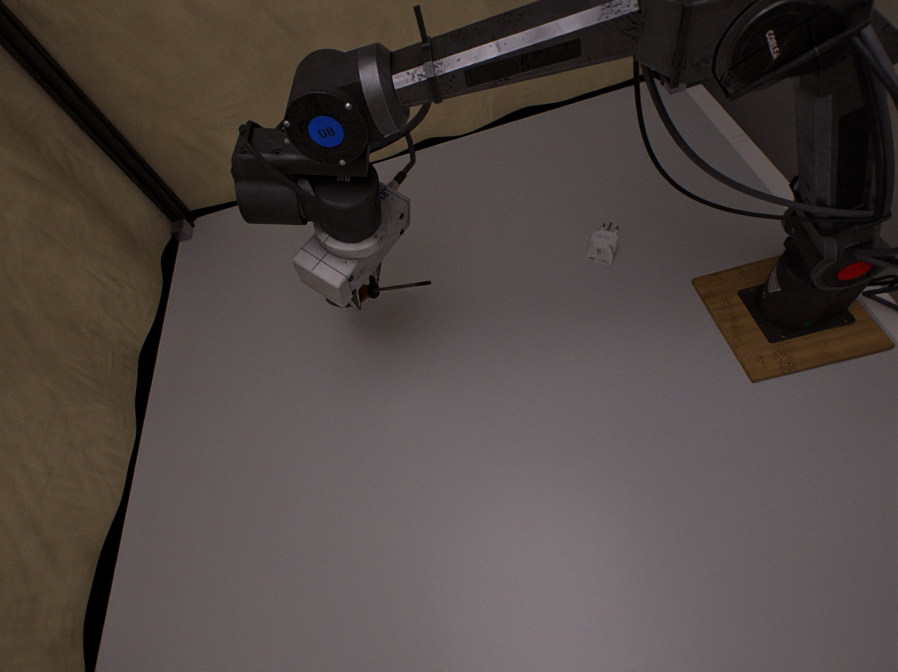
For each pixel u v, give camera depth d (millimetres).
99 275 718
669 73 287
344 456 603
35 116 689
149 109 772
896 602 418
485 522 526
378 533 544
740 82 288
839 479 475
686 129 773
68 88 688
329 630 503
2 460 509
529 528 513
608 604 462
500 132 871
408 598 503
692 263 640
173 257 1461
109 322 728
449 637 476
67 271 669
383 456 592
